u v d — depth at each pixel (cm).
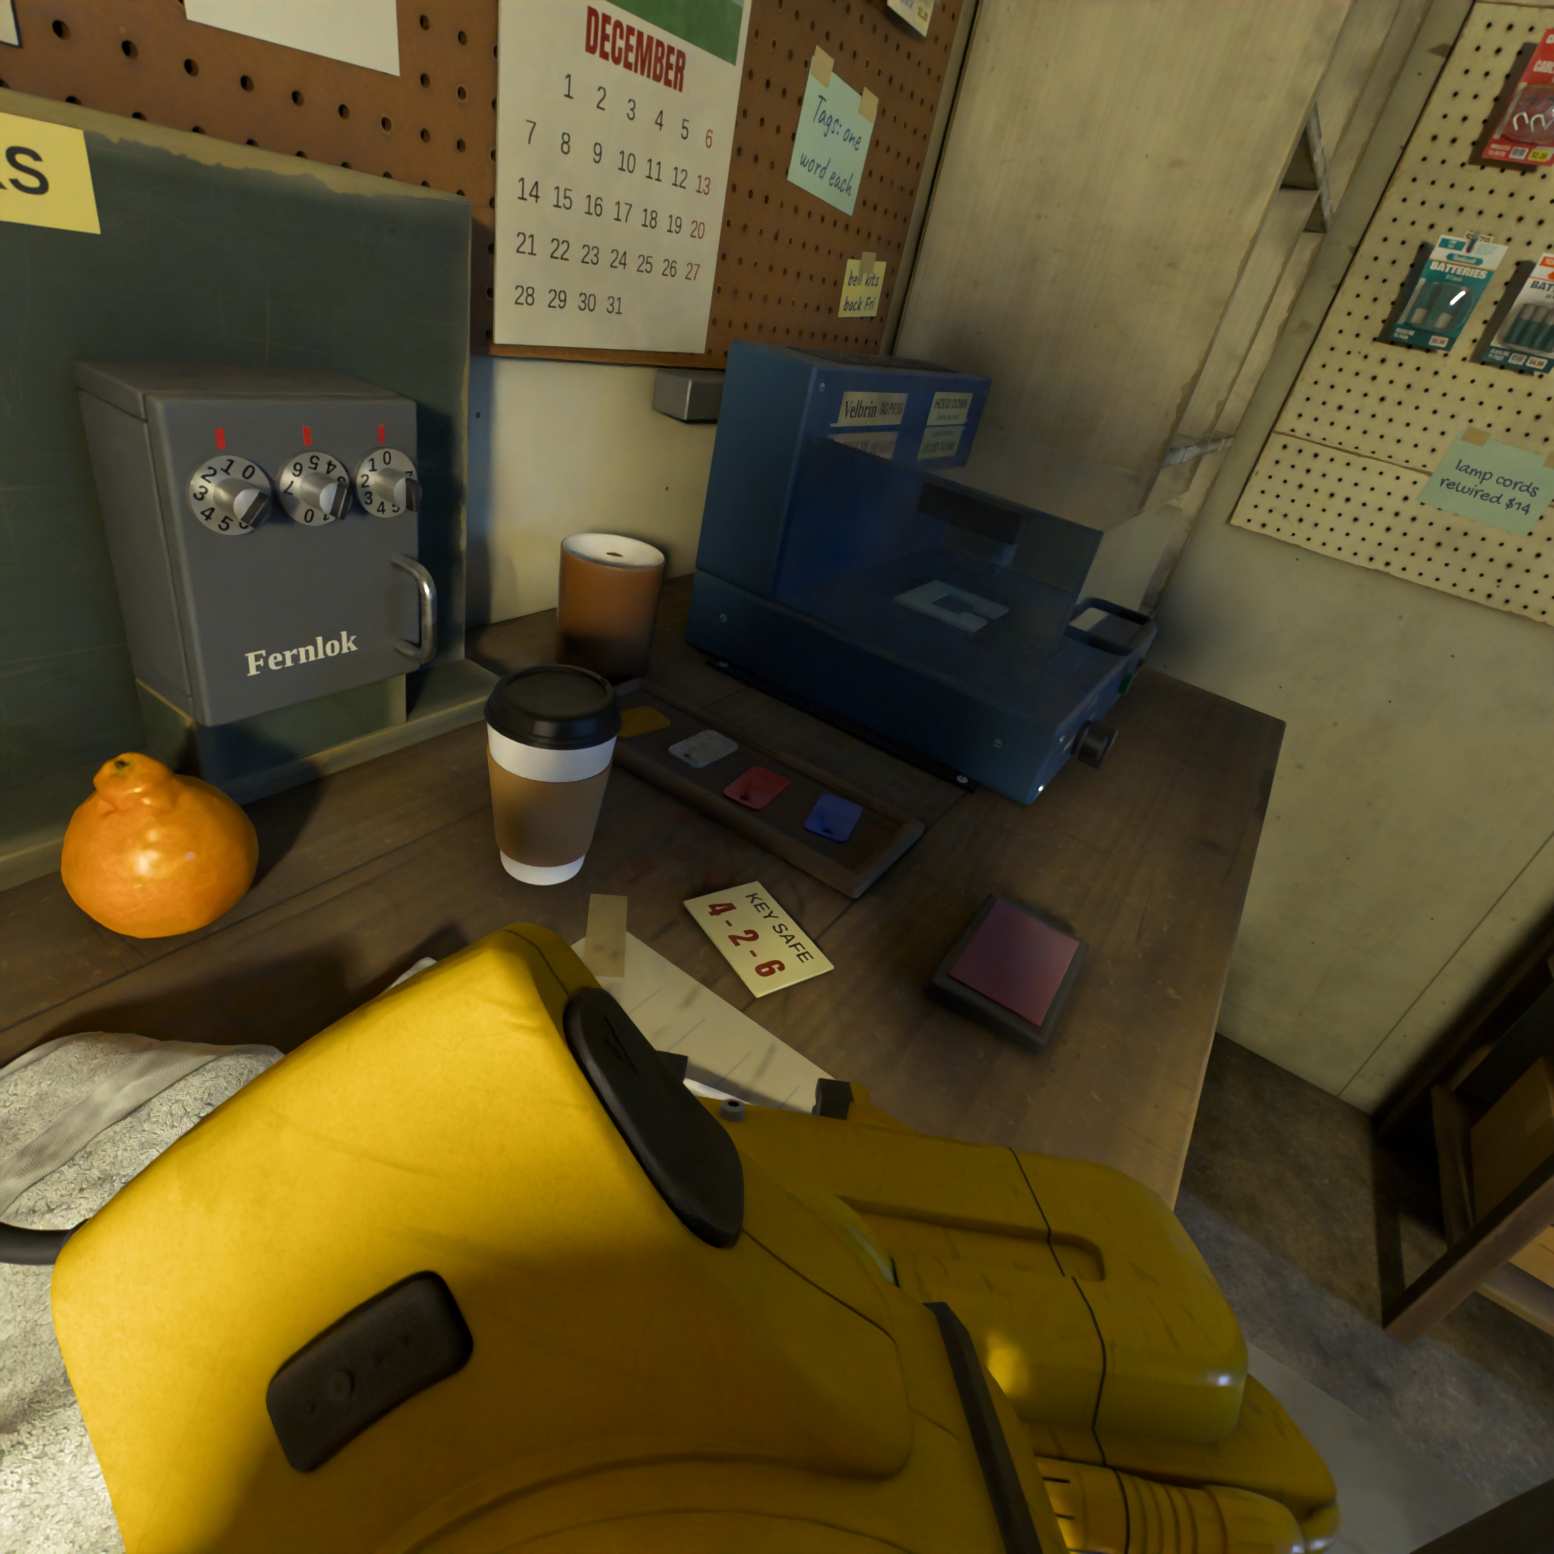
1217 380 117.9
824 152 79.6
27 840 38.4
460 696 57.2
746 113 69.6
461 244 48.3
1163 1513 12.9
